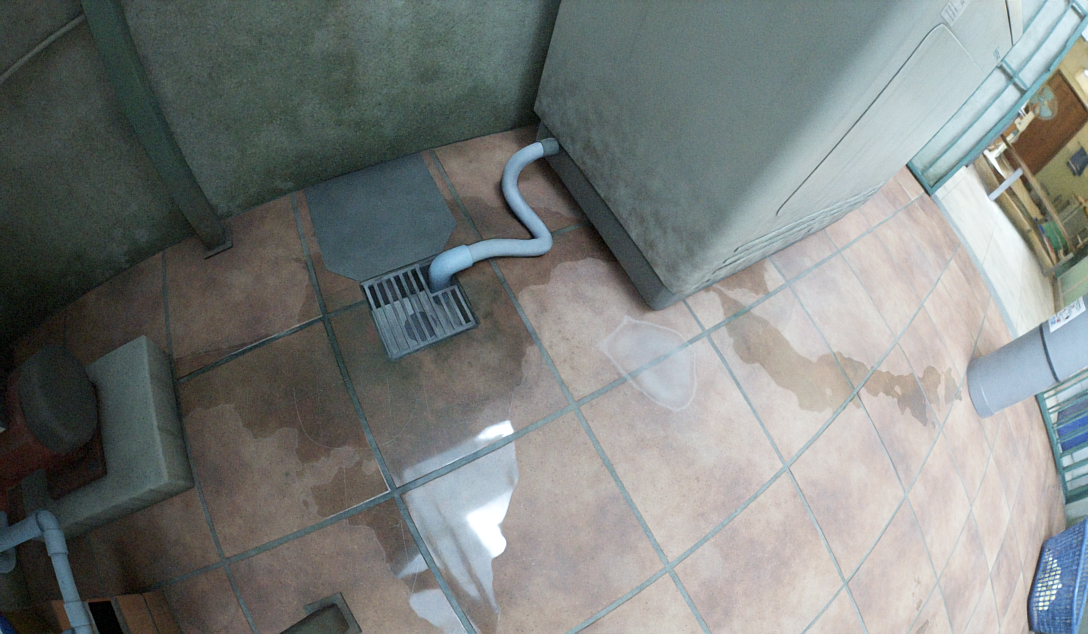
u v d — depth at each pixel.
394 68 0.613
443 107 0.750
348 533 0.503
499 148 0.866
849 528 0.652
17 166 0.241
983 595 0.620
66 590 0.142
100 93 0.300
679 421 0.682
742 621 0.546
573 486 0.602
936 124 0.565
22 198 0.280
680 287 0.624
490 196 0.802
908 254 1.120
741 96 0.390
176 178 0.461
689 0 0.378
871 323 0.908
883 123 0.386
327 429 0.559
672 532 0.598
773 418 0.723
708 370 0.736
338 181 0.744
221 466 0.490
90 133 0.330
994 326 1.165
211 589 0.405
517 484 0.587
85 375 0.337
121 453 0.378
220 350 0.562
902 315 0.965
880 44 0.237
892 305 0.969
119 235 0.502
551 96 0.696
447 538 0.533
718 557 0.591
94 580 0.323
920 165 1.427
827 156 0.392
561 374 0.675
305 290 0.640
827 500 0.670
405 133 0.758
